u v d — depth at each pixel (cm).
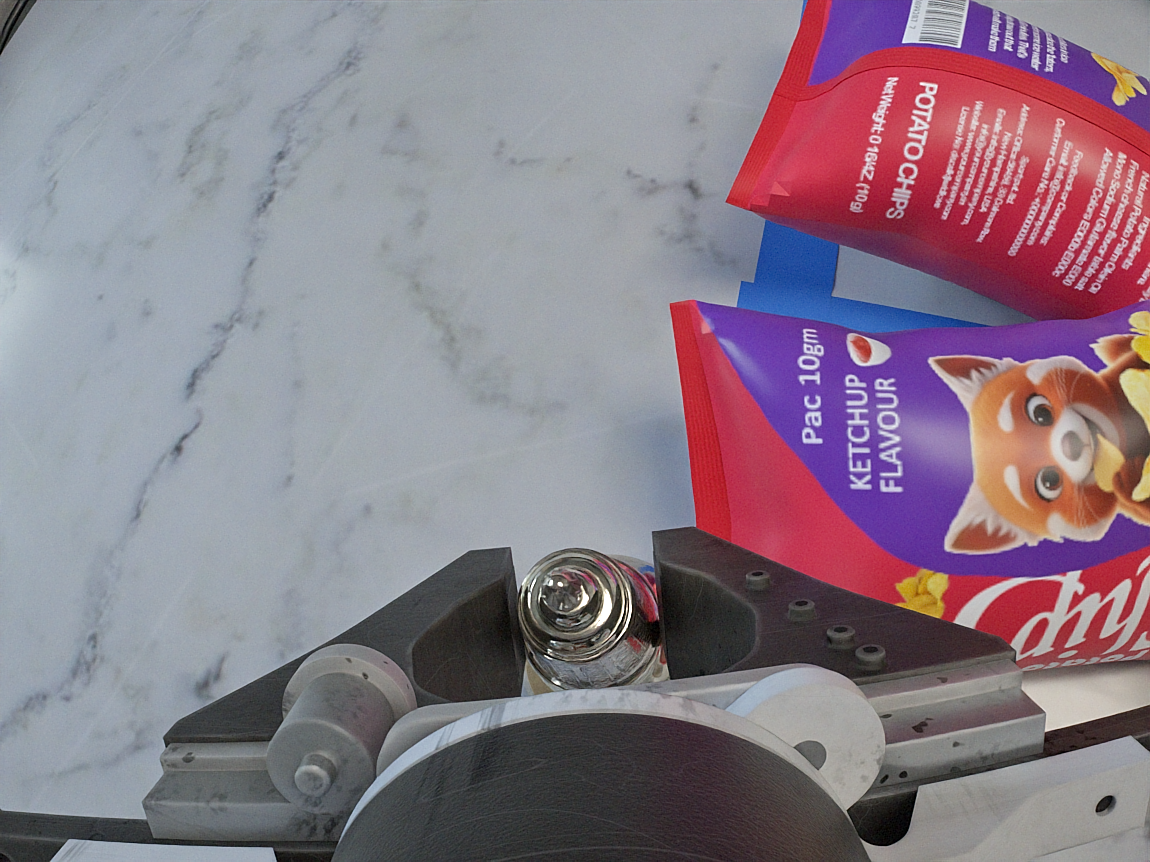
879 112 22.9
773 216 24.8
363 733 9.0
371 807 7.4
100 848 9.2
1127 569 18.1
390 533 28.6
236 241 33.8
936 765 9.3
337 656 10.0
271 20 38.4
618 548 27.4
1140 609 18.6
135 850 9.2
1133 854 21.7
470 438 29.4
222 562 29.1
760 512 21.6
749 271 30.2
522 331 30.5
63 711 27.9
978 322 28.4
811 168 23.6
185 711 27.4
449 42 36.0
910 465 18.5
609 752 6.7
